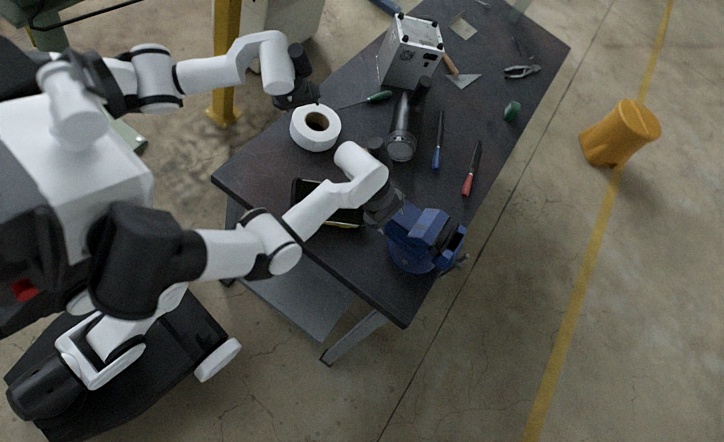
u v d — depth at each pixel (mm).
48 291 770
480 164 1556
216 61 900
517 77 1879
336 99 1497
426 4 1947
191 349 1594
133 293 630
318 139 1320
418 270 1250
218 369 1734
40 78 612
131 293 628
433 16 1917
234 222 1425
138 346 1428
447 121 1612
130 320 641
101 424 1423
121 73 846
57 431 1379
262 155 1298
